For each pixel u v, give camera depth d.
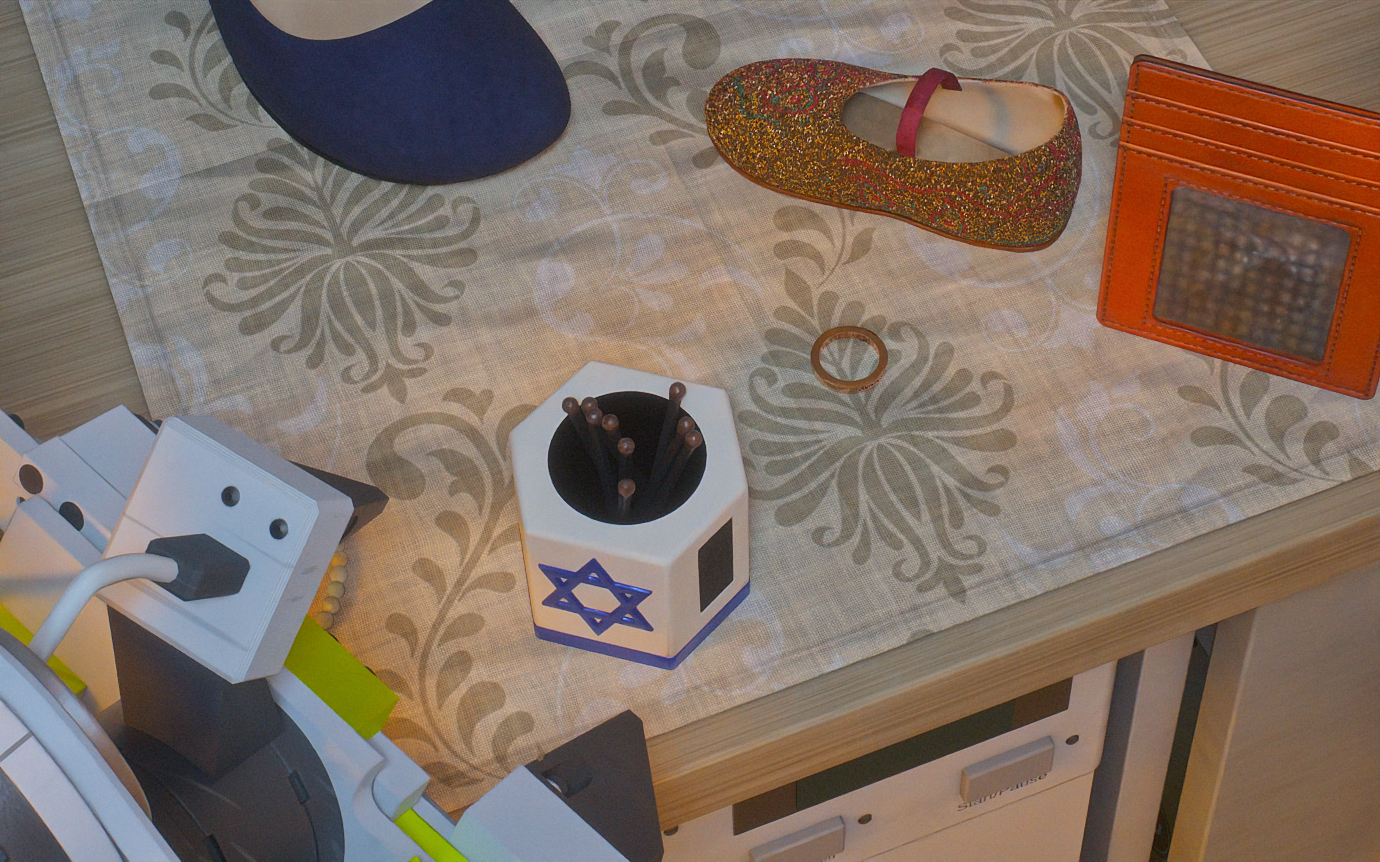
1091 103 0.872
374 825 0.549
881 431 0.791
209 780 0.530
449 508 0.777
